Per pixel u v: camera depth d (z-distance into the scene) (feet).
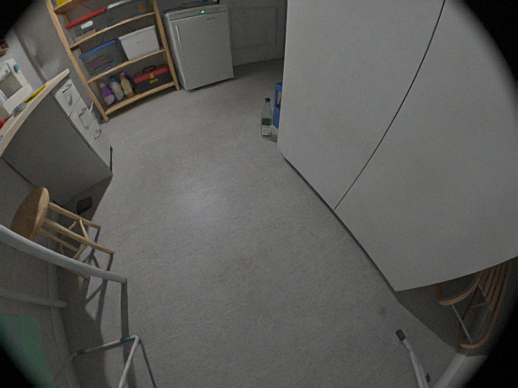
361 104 1.462
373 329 1.834
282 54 7.234
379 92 1.223
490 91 0.410
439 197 1.079
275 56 7.190
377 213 1.878
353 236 2.661
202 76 5.274
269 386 1.555
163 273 2.461
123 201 3.208
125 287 2.307
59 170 2.666
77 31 2.948
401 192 1.464
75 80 4.111
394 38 0.820
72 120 2.273
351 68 1.330
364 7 0.831
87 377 1.347
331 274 2.368
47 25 2.096
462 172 0.819
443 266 1.152
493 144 0.523
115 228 2.882
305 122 2.375
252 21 5.412
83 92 4.619
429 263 1.321
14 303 1.083
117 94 5.048
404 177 1.372
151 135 4.321
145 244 2.719
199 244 2.717
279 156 3.661
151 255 2.616
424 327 1.650
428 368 1.227
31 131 1.800
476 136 0.628
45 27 2.094
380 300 2.054
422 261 1.409
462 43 0.418
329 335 1.890
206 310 2.174
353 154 1.875
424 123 0.985
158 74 5.141
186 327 2.032
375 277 2.258
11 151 1.669
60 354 1.327
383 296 2.078
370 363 1.554
